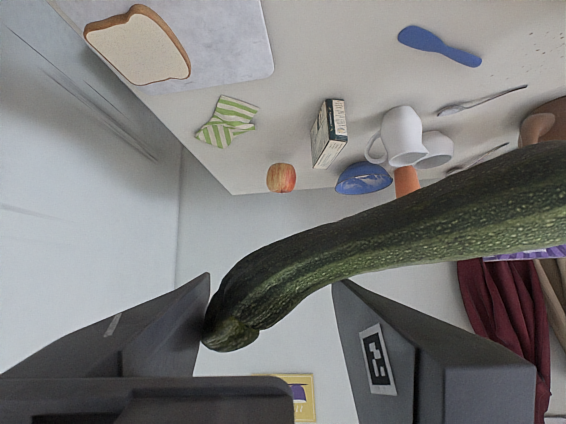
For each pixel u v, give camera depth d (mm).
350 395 1000
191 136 552
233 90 425
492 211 85
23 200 589
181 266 1220
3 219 548
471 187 90
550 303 904
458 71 405
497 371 52
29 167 607
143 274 988
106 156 846
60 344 59
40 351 57
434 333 66
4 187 554
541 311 874
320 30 328
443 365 53
